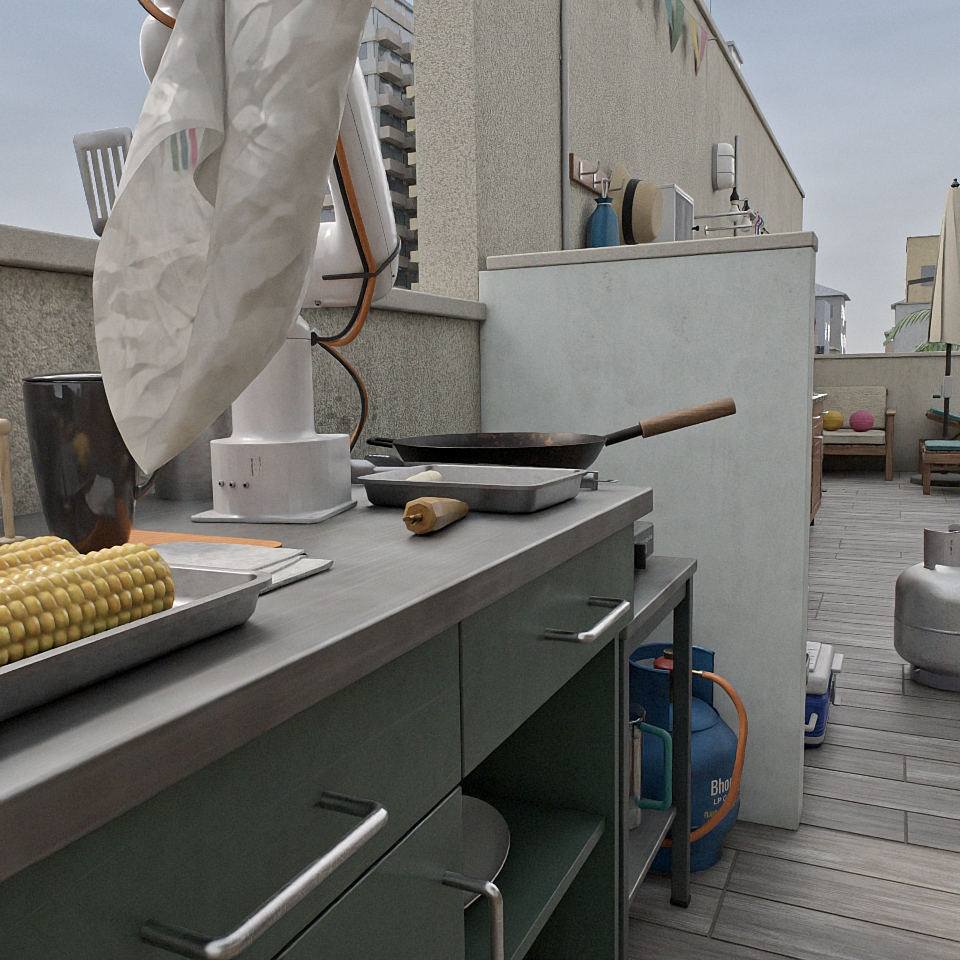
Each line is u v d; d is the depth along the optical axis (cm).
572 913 113.2
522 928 87.7
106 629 41.6
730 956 142.4
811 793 197.2
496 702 70.2
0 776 30.3
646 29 318.5
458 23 193.6
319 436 89.5
